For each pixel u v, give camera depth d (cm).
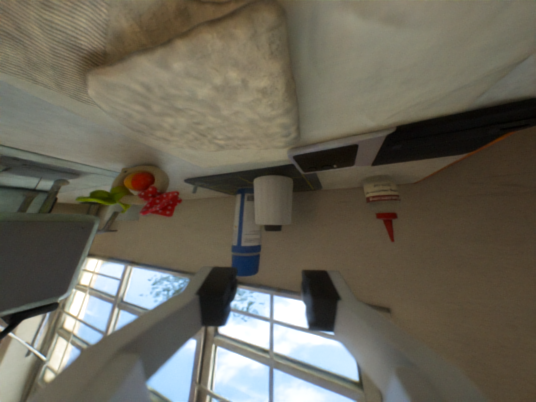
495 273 23.5
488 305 22.7
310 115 11.1
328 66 7.7
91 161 20.2
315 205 37.3
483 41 6.6
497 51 6.9
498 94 9.3
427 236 27.8
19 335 72.9
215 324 5.3
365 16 5.8
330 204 36.0
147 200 19.0
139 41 6.2
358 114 11.0
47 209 22.2
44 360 42.9
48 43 6.3
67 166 21.6
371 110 10.6
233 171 23.6
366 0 5.4
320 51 7.0
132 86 7.6
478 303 23.2
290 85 7.3
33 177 27.2
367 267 29.6
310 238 35.3
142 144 15.6
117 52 6.6
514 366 20.4
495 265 23.7
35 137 14.5
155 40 6.1
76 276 21.8
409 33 6.3
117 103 8.7
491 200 26.1
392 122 11.8
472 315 23.0
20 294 17.6
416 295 25.9
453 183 28.7
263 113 8.6
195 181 28.6
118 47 6.4
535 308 21.2
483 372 21.1
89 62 7.0
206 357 46.9
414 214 29.5
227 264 41.2
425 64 7.5
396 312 26.2
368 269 29.5
